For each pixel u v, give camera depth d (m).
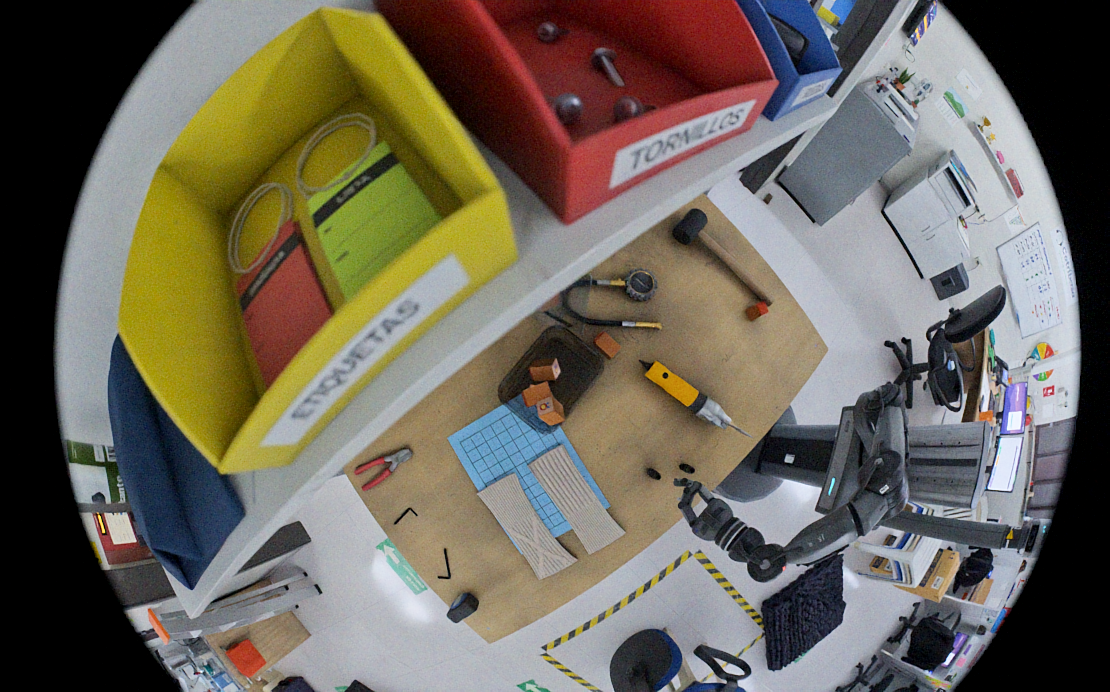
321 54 0.088
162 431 0.085
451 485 0.624
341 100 0.130
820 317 1.567
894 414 0.380
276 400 0.067
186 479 0.079
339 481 1.342
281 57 0.068
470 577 0.584
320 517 1.294
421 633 1.192
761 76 0.100
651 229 0.740
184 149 0.053
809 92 0.126
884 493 0.275
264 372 0.100
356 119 0.130
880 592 1.185
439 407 0.653
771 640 1.122
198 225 0.085
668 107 0.084
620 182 0.112
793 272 1.613
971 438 0.264
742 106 0.104
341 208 0.113
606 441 0.649
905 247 1.721
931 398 1.491
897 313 1.609
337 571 1.235
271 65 0.067
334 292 0.109
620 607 1.267
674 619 1.249
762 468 1.140
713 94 0.087
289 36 0.060
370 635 1.156
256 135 0.098
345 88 0.124
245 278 0.106
